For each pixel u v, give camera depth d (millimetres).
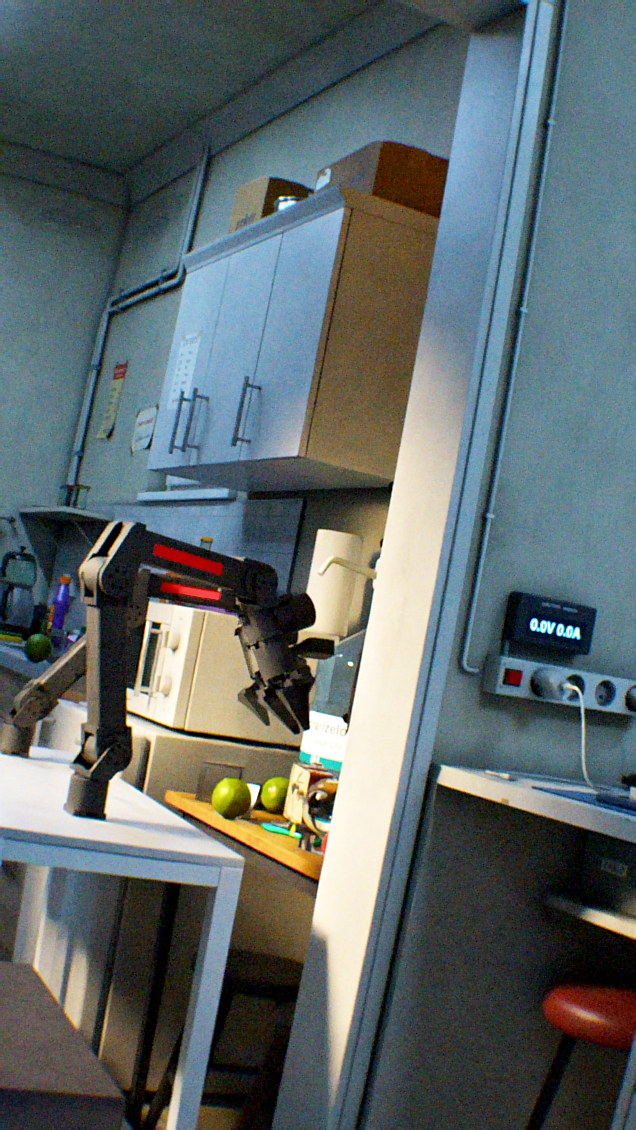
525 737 1947
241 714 2940
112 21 3980
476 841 1880
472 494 1884
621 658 2023
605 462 2001
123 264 5557
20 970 2609
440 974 1861
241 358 3338
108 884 2769
